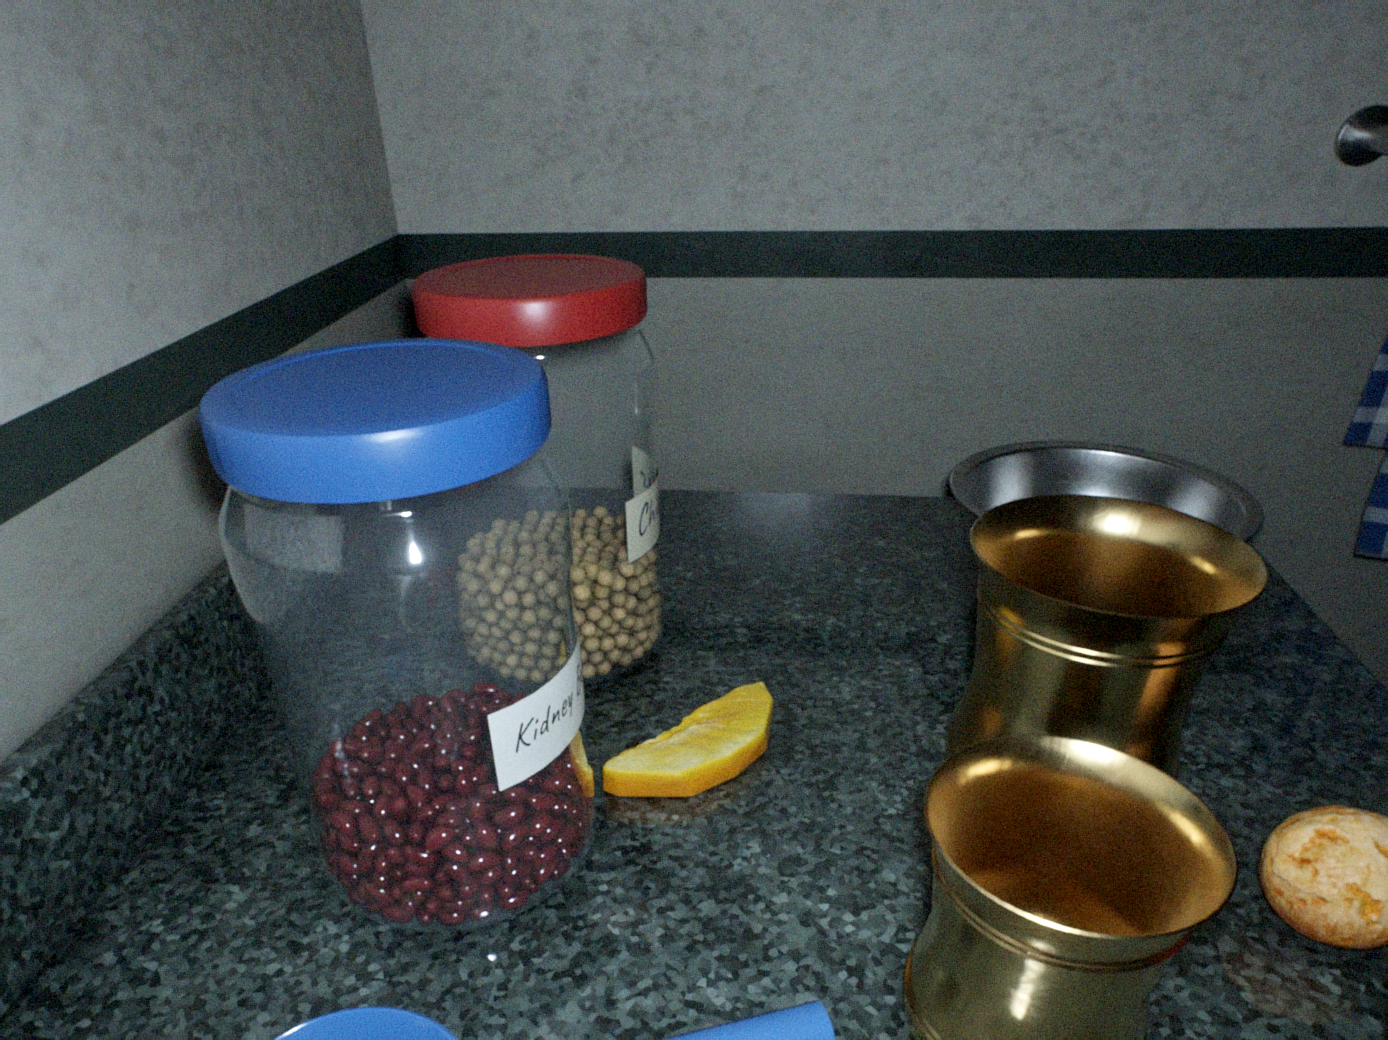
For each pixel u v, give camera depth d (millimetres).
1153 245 606
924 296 639
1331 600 728
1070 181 591
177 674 408
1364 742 430
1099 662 331
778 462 718
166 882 375
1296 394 646
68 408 357
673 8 565
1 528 328
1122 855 294
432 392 275
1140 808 285
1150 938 229
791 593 558
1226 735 436
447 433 253
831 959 335
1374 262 597
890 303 644
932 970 291
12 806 321
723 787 415
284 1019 320
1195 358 641
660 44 576
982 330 647
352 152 580
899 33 559
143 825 390
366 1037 270
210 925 355
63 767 344
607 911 357
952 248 620
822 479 721
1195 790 405
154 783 396
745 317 661
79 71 355
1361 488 677
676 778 401
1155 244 605
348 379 289
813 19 560
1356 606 728
